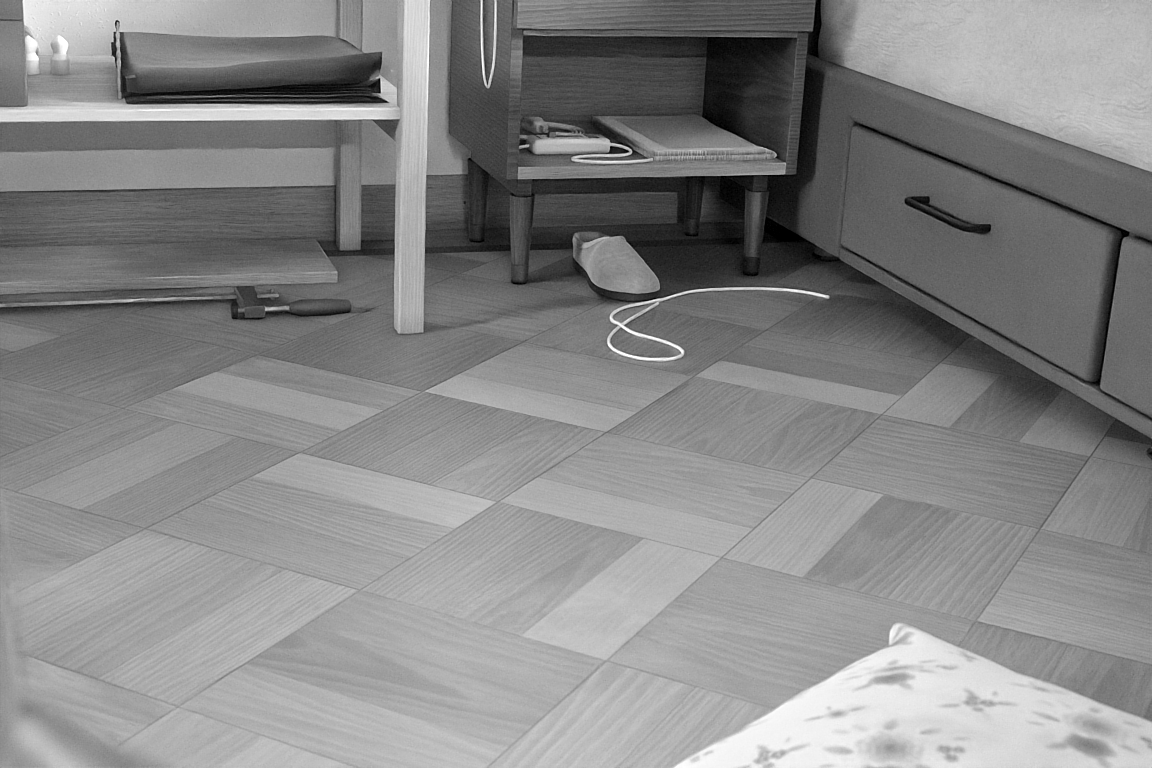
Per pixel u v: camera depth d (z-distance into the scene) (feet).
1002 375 7.443
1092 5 6.683
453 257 8.923
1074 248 6.565
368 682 4.594
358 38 8.610
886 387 7.208
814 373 7.344
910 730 3.528
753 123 8.926
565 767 4.235
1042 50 6.973
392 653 4.757
